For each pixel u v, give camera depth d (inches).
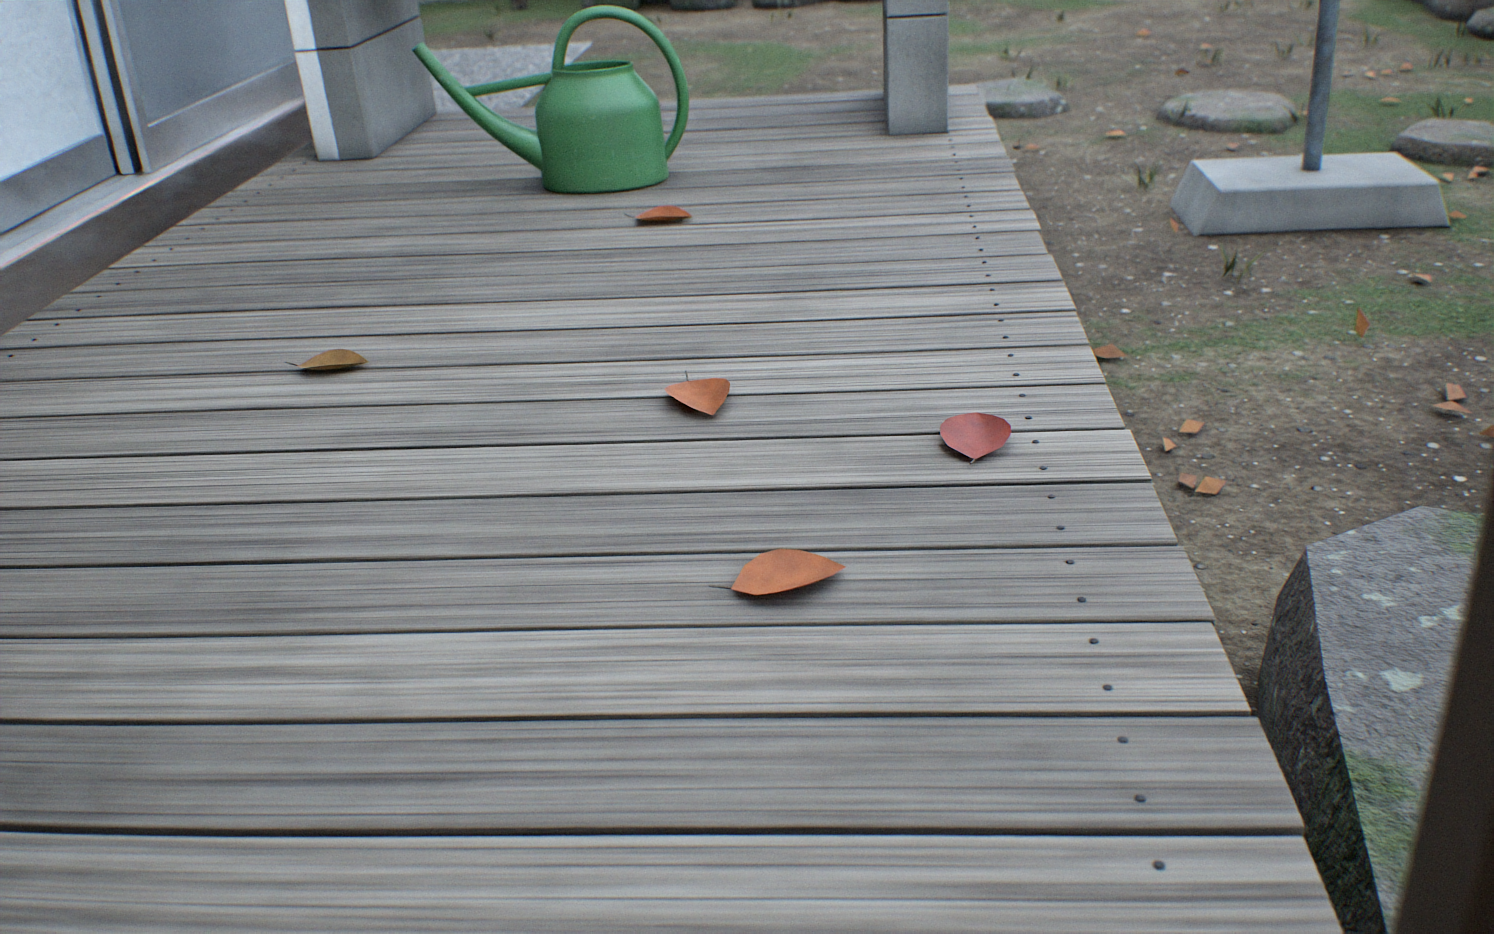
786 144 86.27
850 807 28.24
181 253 71.34
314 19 85.51
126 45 87.06
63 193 84.38
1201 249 104.42
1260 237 106.22
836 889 26.17
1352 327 87.66
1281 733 45.86
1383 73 162.72
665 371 51.64
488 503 42.26
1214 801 27.75
